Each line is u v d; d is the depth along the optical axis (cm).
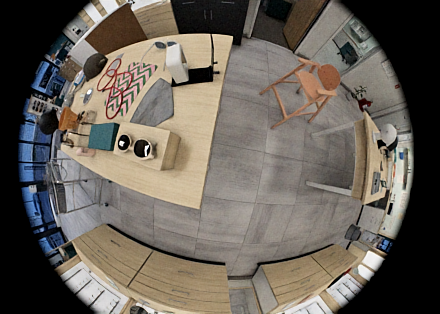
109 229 103.5
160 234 120.1
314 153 124.9
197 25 95.3
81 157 34.6
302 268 81.5
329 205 121.1
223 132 125.8
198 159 34.6
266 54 132.0
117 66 36.8
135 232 119.7
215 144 125.3
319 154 124.8
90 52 29.8
